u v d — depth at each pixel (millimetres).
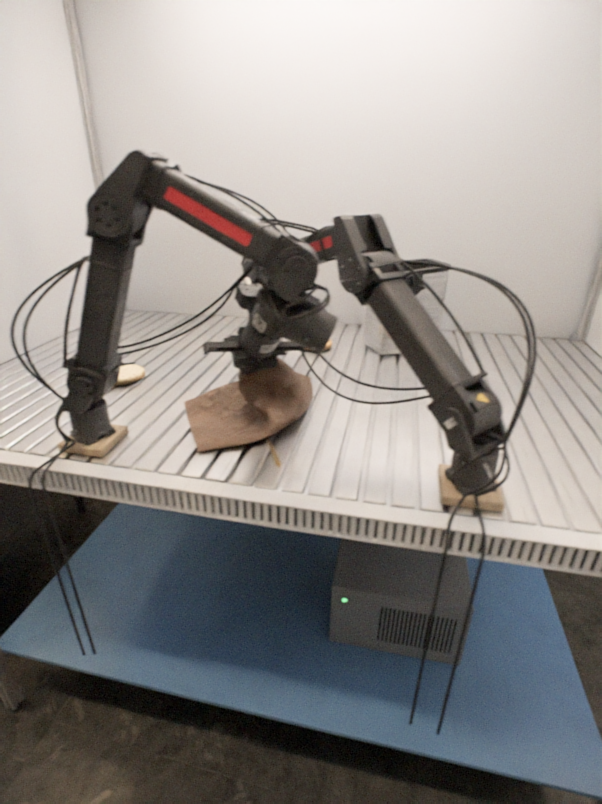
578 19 988
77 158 1287
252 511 655
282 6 1093
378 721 988
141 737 1160
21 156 1098
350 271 682
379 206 1240
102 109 1286
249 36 1134
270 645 1152
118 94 1260
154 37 1181
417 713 1003
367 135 1172
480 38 1038
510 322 1294
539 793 1056
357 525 624
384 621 1088
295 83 1157
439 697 1034
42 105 1145
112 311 647
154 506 690
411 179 1194
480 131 1115
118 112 1281
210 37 1153
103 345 669
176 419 856
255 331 670
